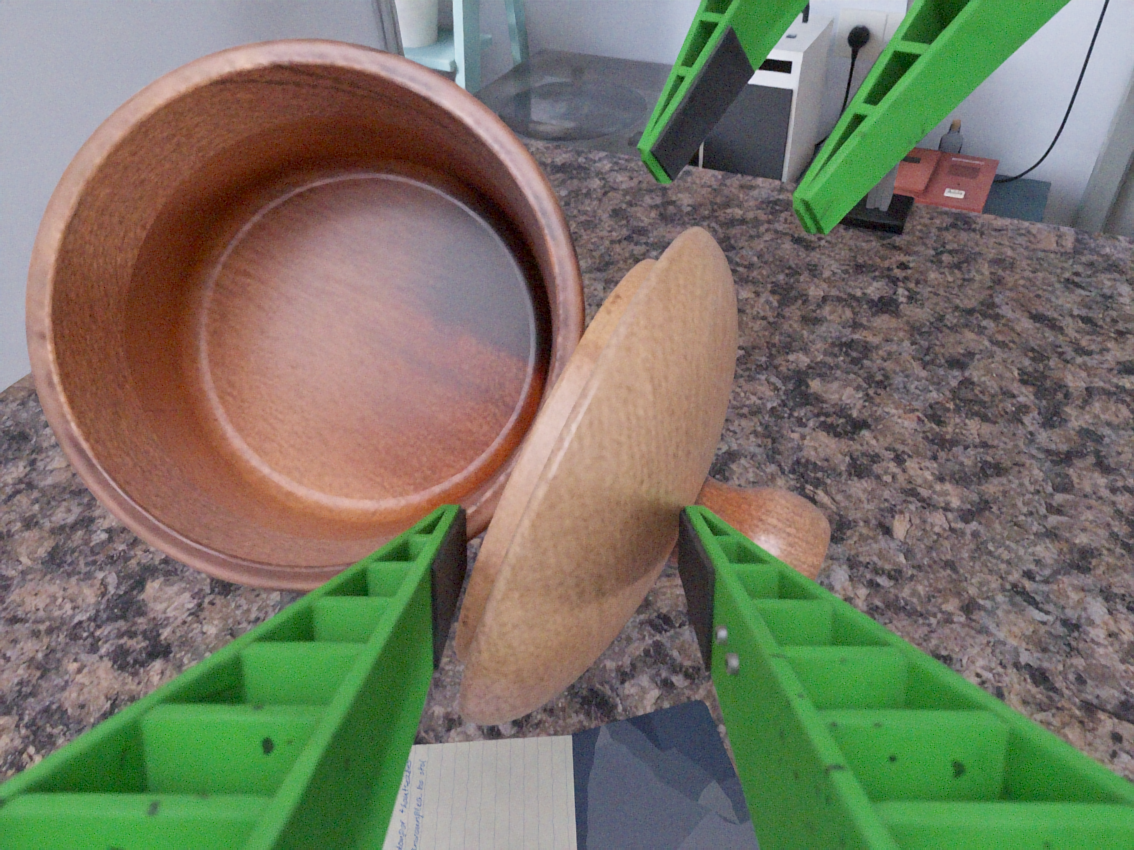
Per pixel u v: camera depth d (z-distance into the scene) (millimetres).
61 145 691
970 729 83
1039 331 684
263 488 243
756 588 131
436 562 136
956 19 176
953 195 1433
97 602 534
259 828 66
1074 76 1459
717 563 132
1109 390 627
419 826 418
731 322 174
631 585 163
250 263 246
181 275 236
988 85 1531
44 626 522
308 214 246
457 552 157
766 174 1542
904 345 680
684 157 222
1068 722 440
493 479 201
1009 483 565
